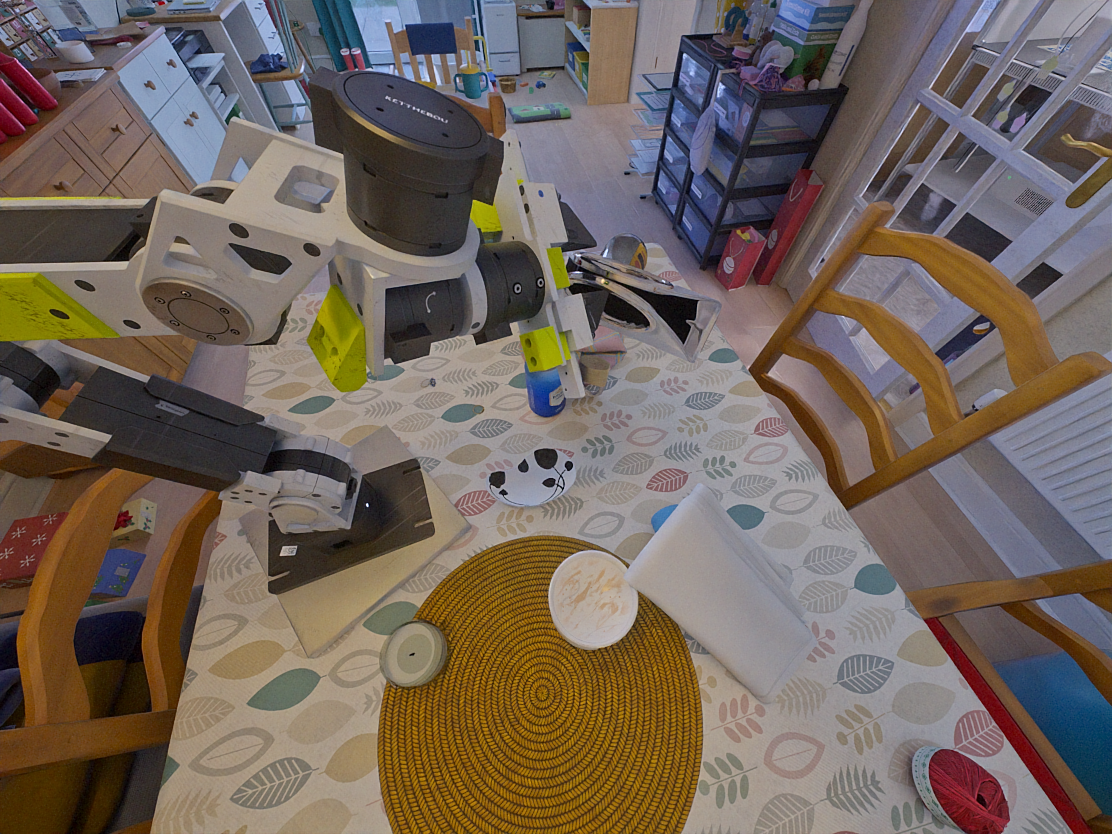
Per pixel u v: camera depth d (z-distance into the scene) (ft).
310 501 1.292
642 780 1.342
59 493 4.557
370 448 1.995
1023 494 4.067
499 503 1.905
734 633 1.368
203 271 0.573
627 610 1.344
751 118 5.037
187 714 1.430
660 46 10.880
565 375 1.078
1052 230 3.168
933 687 1.508
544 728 1.415
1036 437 3.672
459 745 1.383
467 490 1.940
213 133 6.890
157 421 1.023
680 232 7.341
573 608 1.368
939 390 1.999
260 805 1.303
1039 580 2.107
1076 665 2.918
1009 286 1.707
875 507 4.606
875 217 2.102
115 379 0.983
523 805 1.304
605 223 7.897
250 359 2.389
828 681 1.520
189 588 1.850
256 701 1.457
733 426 2.170
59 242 0.614
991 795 1.186
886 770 1.377
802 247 6.224
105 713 1.773
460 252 0.652
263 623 1.599
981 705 1.487
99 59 5.160
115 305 0.622
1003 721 2.248
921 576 4.180
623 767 1.361
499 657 1.534
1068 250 6.295
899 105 4.525
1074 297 3.417
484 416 2.187
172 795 1.310
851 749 1.407
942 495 4.704
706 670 1.535
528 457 1.989
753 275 7.004
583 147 9.805
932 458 2.034
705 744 1.409
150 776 1.879
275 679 1.497
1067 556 3.816
